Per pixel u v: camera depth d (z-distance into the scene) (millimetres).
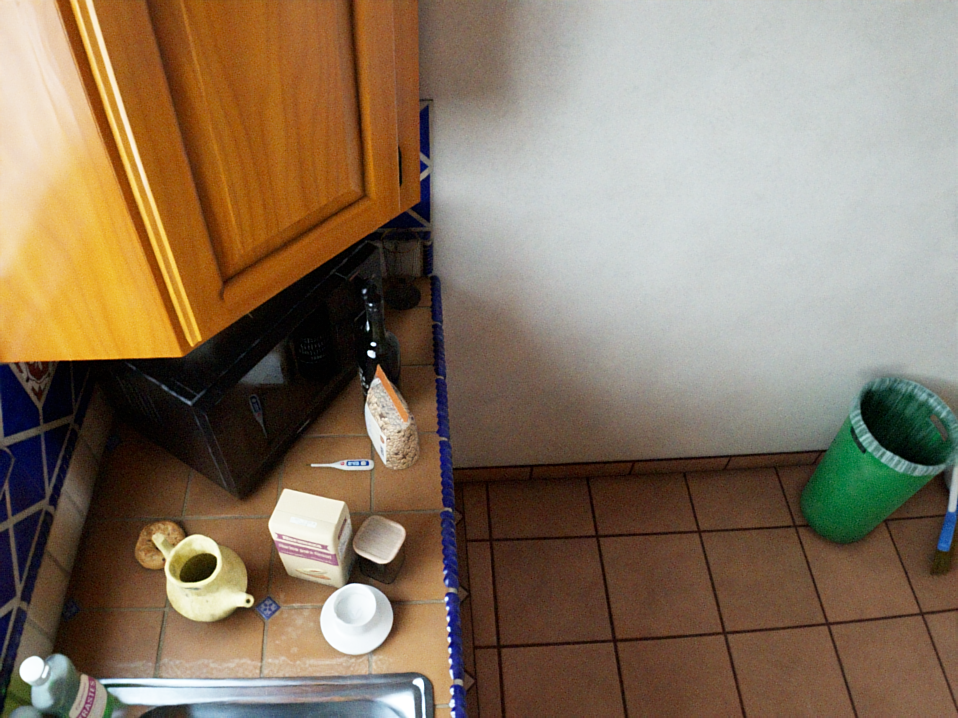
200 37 655
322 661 1087
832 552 2239
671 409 2143
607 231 1595
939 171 1511
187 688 1044
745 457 2377
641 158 1451
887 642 2043
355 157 931
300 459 1324
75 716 910
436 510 1271
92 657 1065
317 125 838
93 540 1195
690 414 2171
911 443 2125
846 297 1815
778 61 1294
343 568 1117
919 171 1509
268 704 1042
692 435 2262
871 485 1983
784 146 1445
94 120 637
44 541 1055
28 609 1005
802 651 2025
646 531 2272
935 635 2056
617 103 1350
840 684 1960
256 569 1180
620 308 1790
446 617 1142
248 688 1050
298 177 860
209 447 1148
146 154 678
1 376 966
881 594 2145
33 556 1029
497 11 1197
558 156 1435
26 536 1012
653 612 2097
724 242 1642
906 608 2114
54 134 643
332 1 752
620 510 2319
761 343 1935
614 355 1929
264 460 1259
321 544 1039
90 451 1254
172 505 1249
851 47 1275
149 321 844
